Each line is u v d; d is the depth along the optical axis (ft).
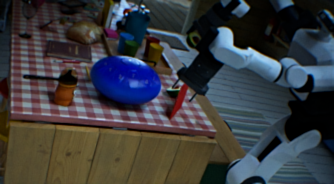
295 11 5.298
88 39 7.124
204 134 5.936
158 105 6.095
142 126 5.625
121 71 5.521
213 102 12.594
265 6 16.709
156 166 5.983
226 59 4.269
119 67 5.562
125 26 7.797
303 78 4.267
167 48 10.942
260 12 16.877
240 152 7.695
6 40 12.578
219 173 7.550
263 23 17.264
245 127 11.848
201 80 4.653
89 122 5.407
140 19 7.264
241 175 5.988
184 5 21.468
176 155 5.929
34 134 5.207
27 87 5.604
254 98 13.772
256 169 5.842
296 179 10.426
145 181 6.126
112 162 5.768
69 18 7.980
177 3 21.414
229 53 4.204
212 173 7.512
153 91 5.643
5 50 12.007
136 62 5.750
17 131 5.121
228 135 8.070
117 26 8.394
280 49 16.216
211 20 5.293
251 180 5.884
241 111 12.574
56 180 5.763
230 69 15.313
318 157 11.804
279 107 13.826
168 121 5.807
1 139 6.359
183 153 5.932
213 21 5.290
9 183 5.618
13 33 6.950
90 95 5.832
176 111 6.021
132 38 7.048
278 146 5.669
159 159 5.911
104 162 5.739
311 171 11.025
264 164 5.806
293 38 5.078
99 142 5.505
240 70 15.555
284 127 5.973
